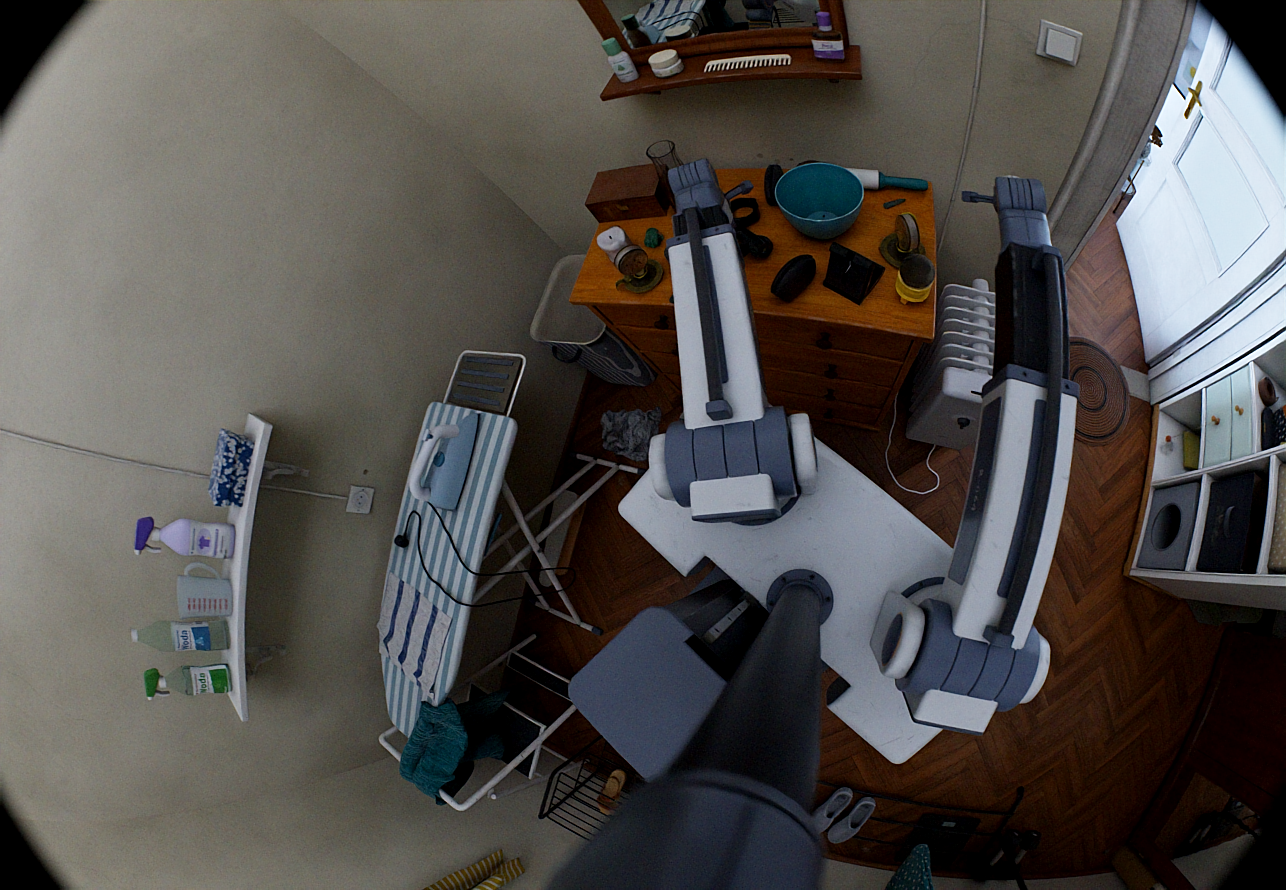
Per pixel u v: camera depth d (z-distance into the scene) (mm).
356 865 679
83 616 342
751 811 70
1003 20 247
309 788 893
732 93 690
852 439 1533
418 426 1251
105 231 293
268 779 771
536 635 1886
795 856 58
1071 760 849
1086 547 1056
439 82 740
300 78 524
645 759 347
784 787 87
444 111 860
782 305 812
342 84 630
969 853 875
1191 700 568
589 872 52
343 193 796
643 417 1823
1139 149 269
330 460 993
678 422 466
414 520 1150
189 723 569
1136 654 830
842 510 523
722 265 465
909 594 466
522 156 1059
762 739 111
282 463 861
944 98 490
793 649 217
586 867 54
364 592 1156
